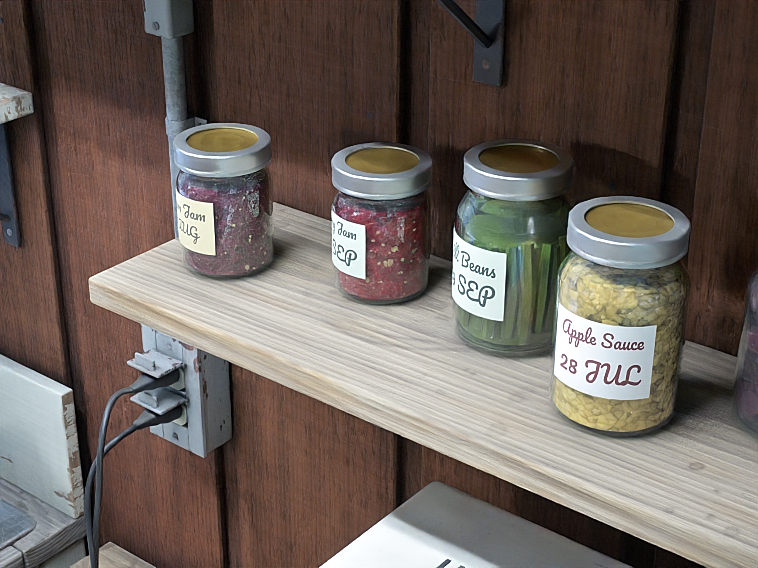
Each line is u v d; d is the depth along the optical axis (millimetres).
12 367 1510
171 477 1439
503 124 1012
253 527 1379
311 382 936
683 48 912
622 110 945
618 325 824
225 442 1376
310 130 1135
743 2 864
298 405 1269
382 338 973
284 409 1283
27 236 1447
